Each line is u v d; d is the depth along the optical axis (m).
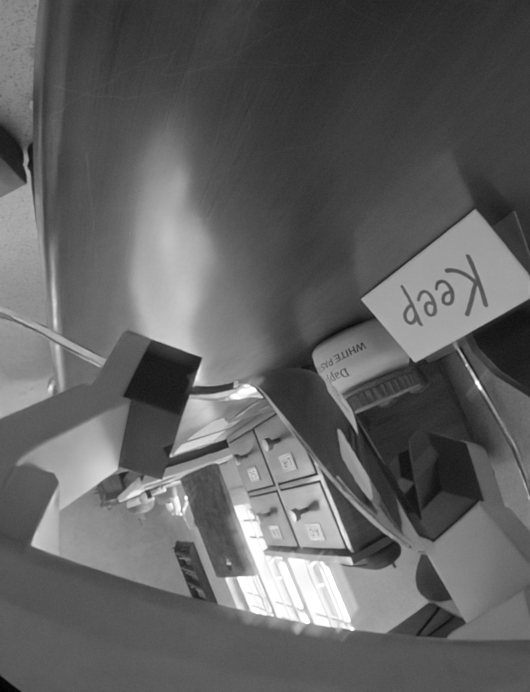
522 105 0.140
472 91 0.124
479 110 0.135
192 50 0.080
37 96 0.082
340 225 0.182
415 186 0.173
